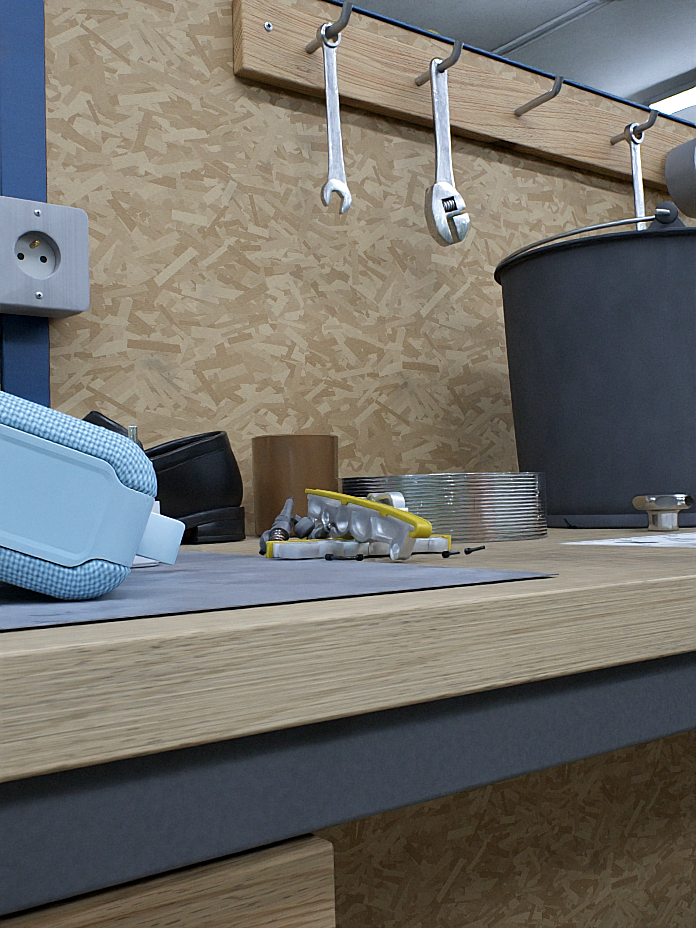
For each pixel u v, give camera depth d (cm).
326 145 105.8
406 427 110.8
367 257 108.5
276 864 30.6
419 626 31.8
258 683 28.1
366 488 73.5
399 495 55.0
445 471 114.1
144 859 28.0
